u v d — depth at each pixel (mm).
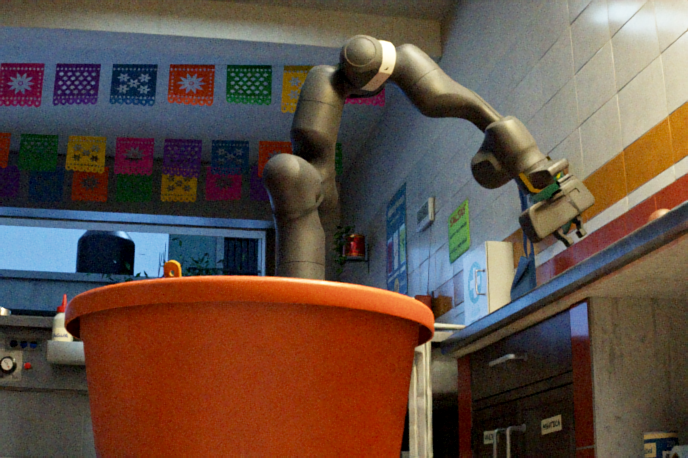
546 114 3760
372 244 6695
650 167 2914
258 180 7241
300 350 1326
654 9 2913
